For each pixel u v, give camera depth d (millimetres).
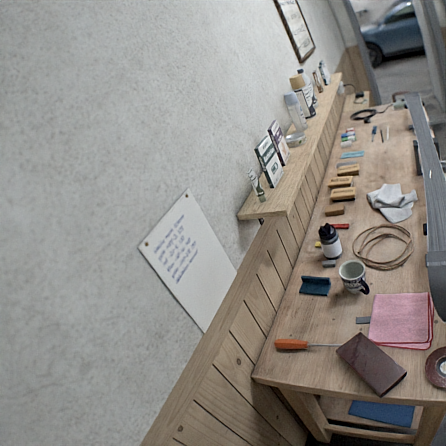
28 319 416
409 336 756
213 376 765
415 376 661
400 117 1836
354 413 1170
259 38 1169
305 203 1395
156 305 633
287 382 837
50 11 454
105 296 536
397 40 5580
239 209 923
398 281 928
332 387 759
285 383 839
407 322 794
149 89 658
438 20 2431
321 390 774
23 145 429
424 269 907
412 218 1112
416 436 904
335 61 2477
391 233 1092
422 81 4465
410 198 1159
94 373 496
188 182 746
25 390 391
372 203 1282
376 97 3393
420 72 4863
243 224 935
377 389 661
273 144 986
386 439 1041
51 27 459
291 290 1130
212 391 757
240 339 880
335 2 2871
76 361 472
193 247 737
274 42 1302
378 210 1249
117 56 586
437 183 954
